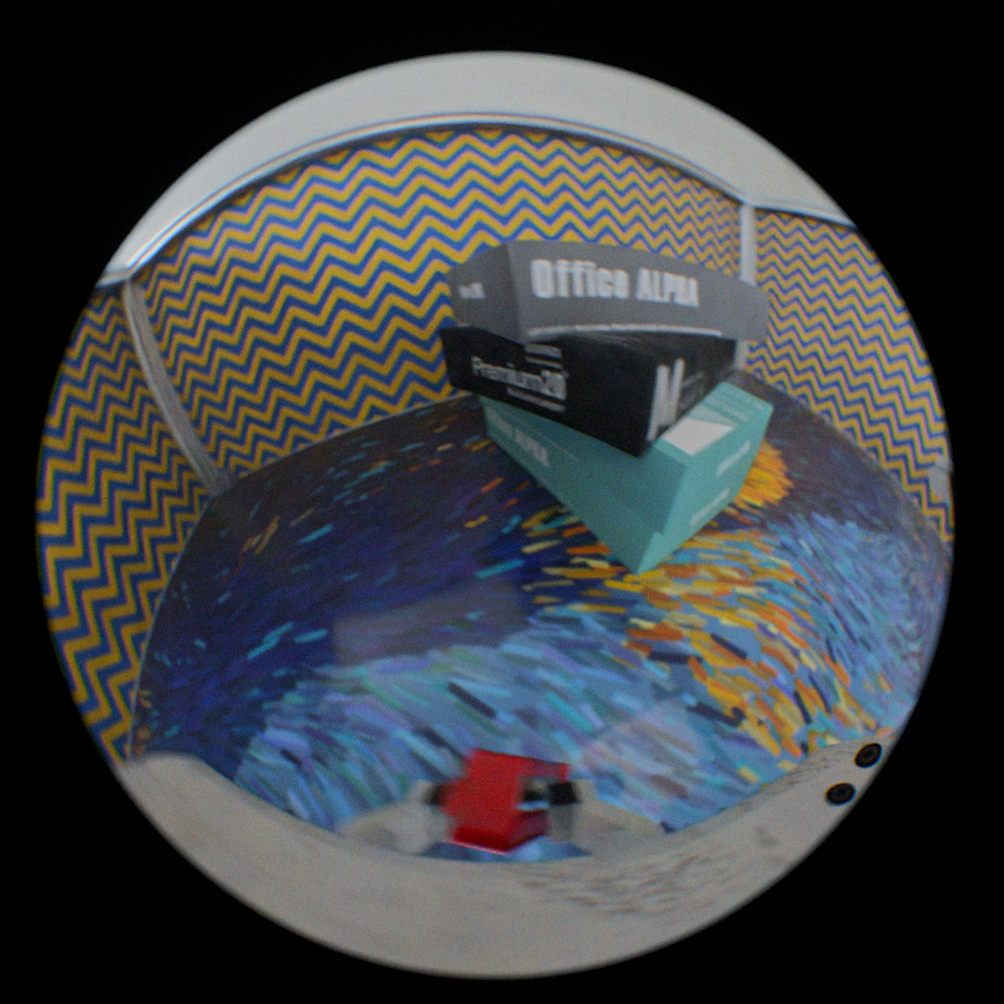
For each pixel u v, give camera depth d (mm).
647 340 143
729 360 237
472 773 60
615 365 136
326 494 389
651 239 402
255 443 483
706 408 198
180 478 372
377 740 161
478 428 459
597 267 127
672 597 214
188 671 185
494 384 227
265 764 133
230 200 138
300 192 203
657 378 127
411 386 532
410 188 270
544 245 113
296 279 320
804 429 384
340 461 454
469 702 181
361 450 469
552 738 156
